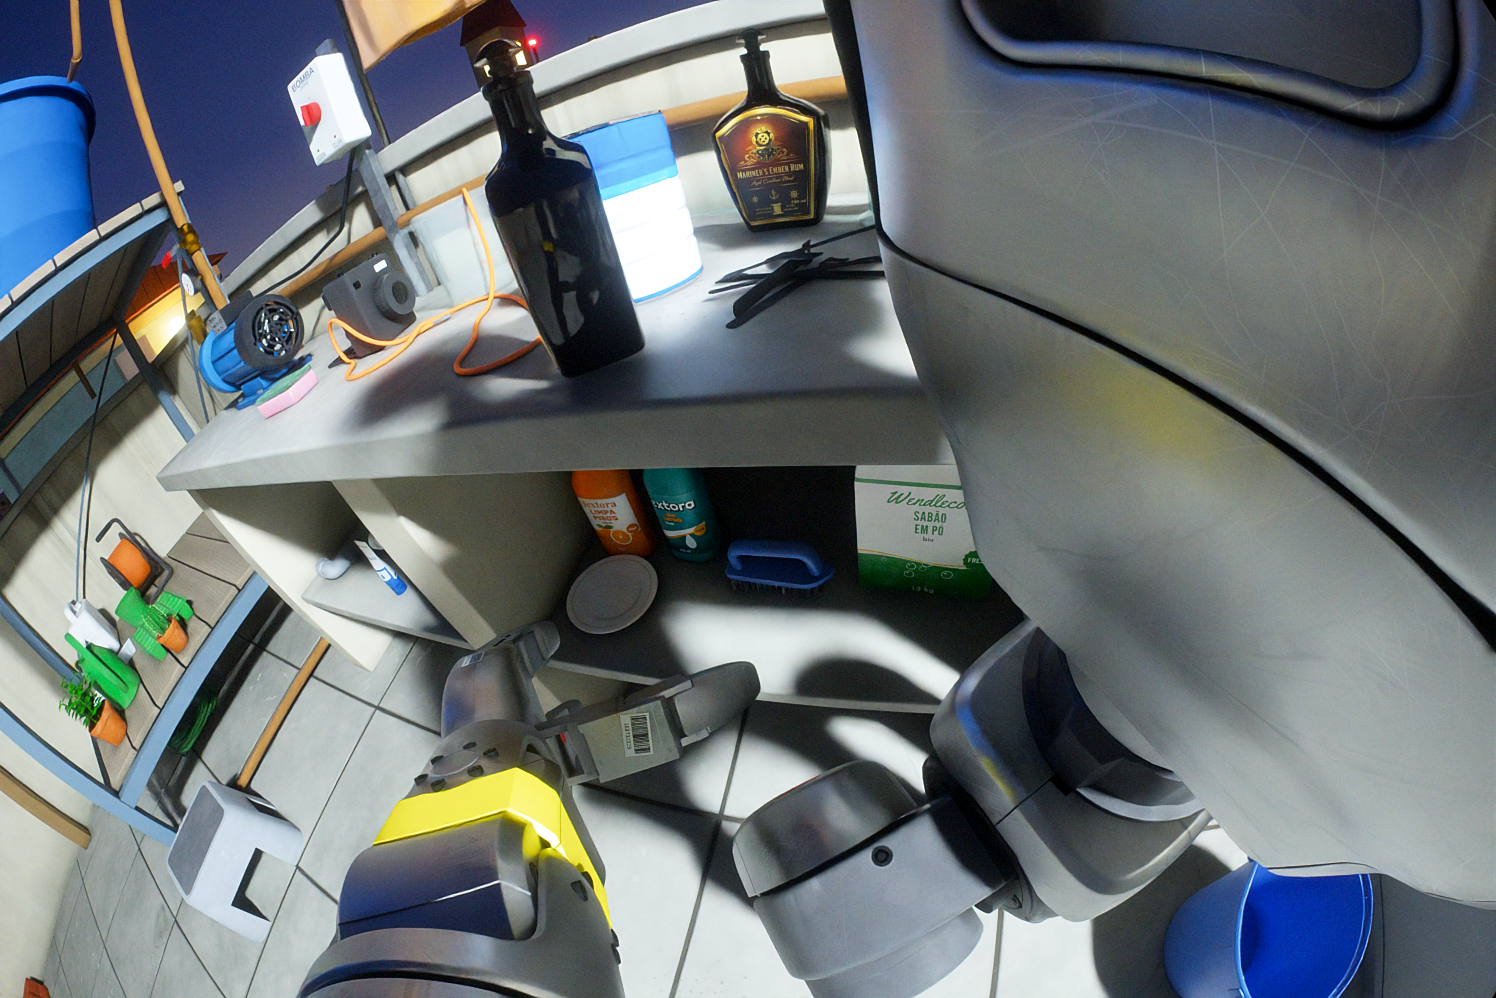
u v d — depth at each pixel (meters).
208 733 1.131
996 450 0.054
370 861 0.073
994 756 0.141
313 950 0.633
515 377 0.363
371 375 0.514
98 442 1.115
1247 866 0.346
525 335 0.437
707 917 0.685
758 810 0.219
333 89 0.519
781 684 0.641
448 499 0.605
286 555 0.987
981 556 0.102
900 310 0.057
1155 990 0.383
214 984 0.497
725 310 0.361
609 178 0.343
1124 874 0.099
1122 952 0.456
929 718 0.864
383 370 0.511
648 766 0.183
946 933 0.150
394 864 0.072
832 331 0.299
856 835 0.178
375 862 0.072
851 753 0.853
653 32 0.501
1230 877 0.372
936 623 0.651
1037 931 0.538
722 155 0.472
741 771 0.874
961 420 0.058
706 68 0.547
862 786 0.201
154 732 0.701
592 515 0.810
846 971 0.147
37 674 0.737
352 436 0.381
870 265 0.379
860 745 0.860
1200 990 0.300
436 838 0.081
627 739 0.182
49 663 0.770
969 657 0.601
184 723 1.179
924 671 0.605
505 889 0.069
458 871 0.071
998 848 0.151
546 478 0.804
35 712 0.684
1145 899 0.501
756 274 0.407
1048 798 0.125
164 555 1.460
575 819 0.124
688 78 0.561
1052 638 0.091
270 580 0.962
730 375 0.283
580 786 0.905
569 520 0.867
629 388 0.300
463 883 0.069
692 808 0.840
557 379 0.338
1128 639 0.059
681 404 0.276
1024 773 0.133
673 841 0.797
